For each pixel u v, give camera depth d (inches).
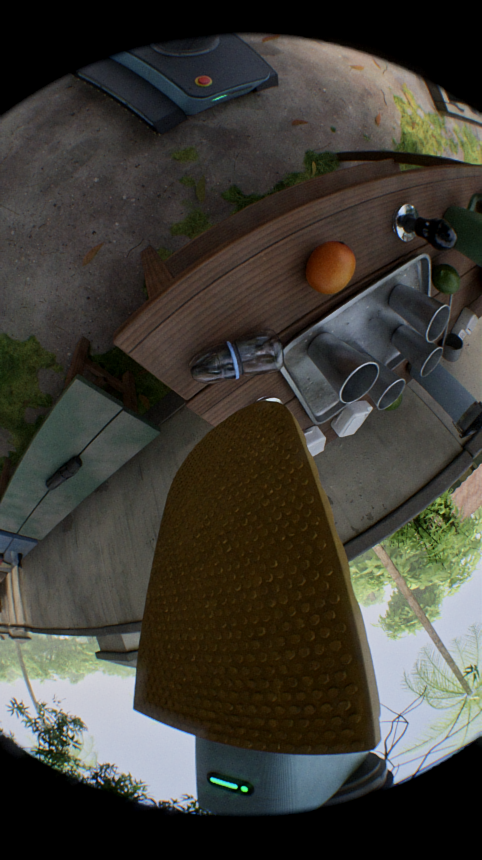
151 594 3.49
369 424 27.58
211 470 5.08
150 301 8.80
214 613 2.53
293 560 2.46
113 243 24.37
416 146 16.02
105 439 28.91
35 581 51.45
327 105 11.41
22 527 34.65
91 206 18.55
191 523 4.25
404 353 15.17
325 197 6.98
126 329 8.89
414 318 11.23
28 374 31.43
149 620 3.05
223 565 3.08
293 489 3.21
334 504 25.83
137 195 20.27
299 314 11.73
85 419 25.29
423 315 10.47
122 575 35.46
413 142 15.17
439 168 4.97
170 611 2.97
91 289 27.92
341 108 11.59
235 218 19.14
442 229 6.13
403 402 26.27
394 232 8.94
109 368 39.24
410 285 12.37
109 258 25.79
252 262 8.74
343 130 15.99
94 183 16.02
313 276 8.91
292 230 8.01
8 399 31.91
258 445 4.52
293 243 8.53
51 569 48.16
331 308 12.09
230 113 12.84
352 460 26.93
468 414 14.64
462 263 11.89
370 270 10.75
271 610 2.14
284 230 7.93
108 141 11.53
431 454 22.16
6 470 38.26
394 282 11.80
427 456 22.34
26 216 14.10
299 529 2.72
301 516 2.84
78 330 31.52
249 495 3.77
